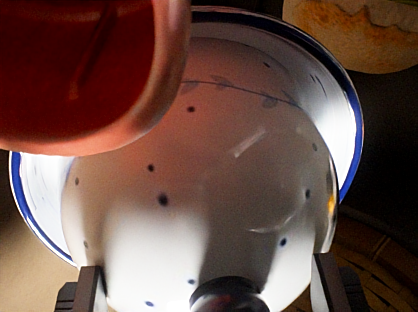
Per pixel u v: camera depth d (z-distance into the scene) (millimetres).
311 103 306
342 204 600
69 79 199
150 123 159
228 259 239
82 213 252
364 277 561
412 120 639
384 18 507
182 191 236
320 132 270
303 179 249
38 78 206
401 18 503
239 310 230
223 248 238
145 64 166
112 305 267
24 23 219
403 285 561
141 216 238
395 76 628
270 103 255
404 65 544
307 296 555
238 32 279
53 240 311
